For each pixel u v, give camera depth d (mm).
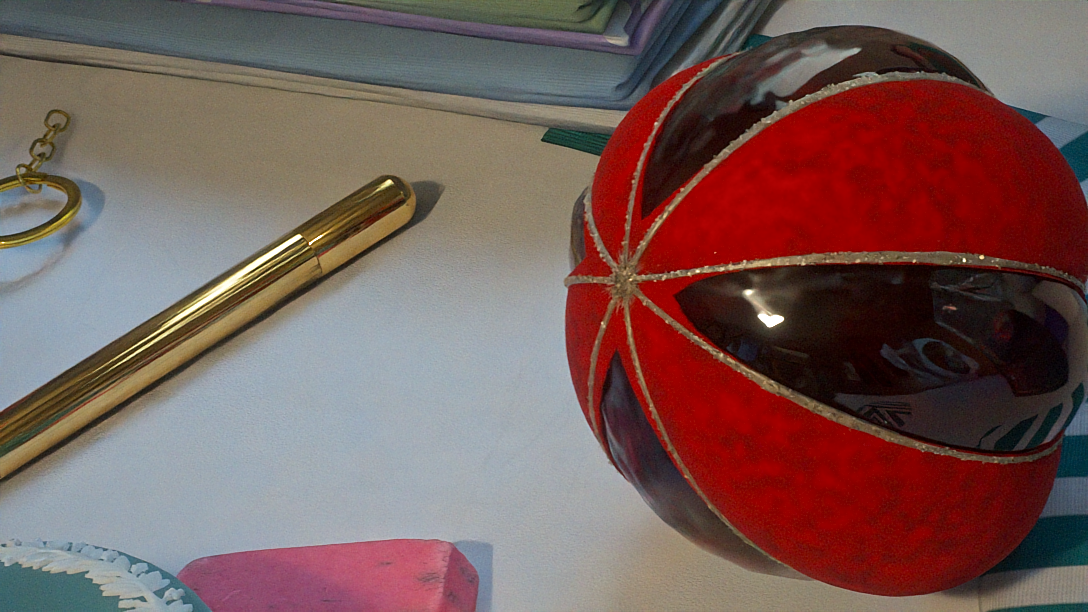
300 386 591
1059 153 489
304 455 574
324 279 616
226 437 583
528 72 618
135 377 592
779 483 466
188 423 589
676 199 473
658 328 471
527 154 635
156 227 642
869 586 481
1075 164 588
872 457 464
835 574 478
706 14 634
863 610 513
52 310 627
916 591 485
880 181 462
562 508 548
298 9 648
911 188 462
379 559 532
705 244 467
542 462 559
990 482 473
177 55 669
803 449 463
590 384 490
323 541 554
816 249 461
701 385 467
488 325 594
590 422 502
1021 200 470
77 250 642
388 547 534
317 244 609
